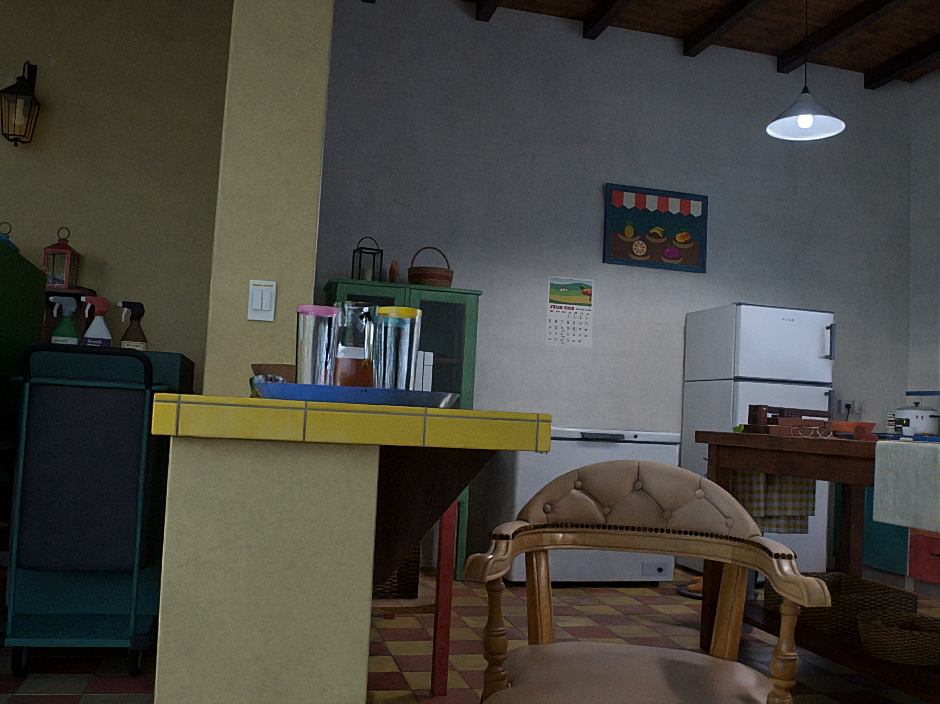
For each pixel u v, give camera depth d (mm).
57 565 2590
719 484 3499
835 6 5068
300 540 1096
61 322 3013
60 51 4703
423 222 5162
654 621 3960
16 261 3048
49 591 2823
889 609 3014
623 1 4959
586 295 5389
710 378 5177
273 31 2612
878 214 5967
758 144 5756
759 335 4924
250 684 1071
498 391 5223
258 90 2592
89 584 2856
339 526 1109
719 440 3410
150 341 4748
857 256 5905
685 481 1814
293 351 2579
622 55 5542
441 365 4721
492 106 5306
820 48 5406
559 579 4611
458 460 1254
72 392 2620
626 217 5468
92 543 2614
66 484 2605
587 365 5372
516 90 5350
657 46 5608
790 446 2956
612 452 4722
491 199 5274
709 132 5668
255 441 1088
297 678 1086
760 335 4926
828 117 3884
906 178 6043
